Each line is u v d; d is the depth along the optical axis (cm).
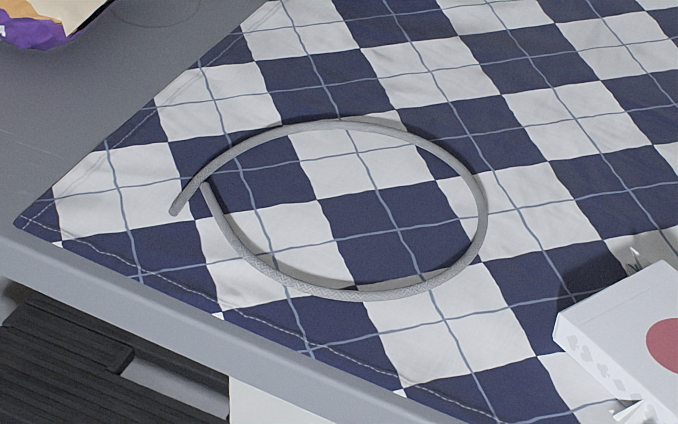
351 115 66.7
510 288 56.9
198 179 60.9
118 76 68.4
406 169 63.3
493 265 58.1
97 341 111.3
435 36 73.2
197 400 143.4
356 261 57.7
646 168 64.5
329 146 64.5
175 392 144.6
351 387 52.0
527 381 52.5
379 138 65.2
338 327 54.3
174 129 64.9
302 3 75.3
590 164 64.5
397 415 51.3
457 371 52.7
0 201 59.8
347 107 67.2
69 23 66.3
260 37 72.1
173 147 63.6
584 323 52.8
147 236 58.2
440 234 59.6
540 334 54.7
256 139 63.8
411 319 55.0
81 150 63.2
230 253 57.6
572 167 64.2
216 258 57.3
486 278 57.3
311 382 52.8
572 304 56.3
